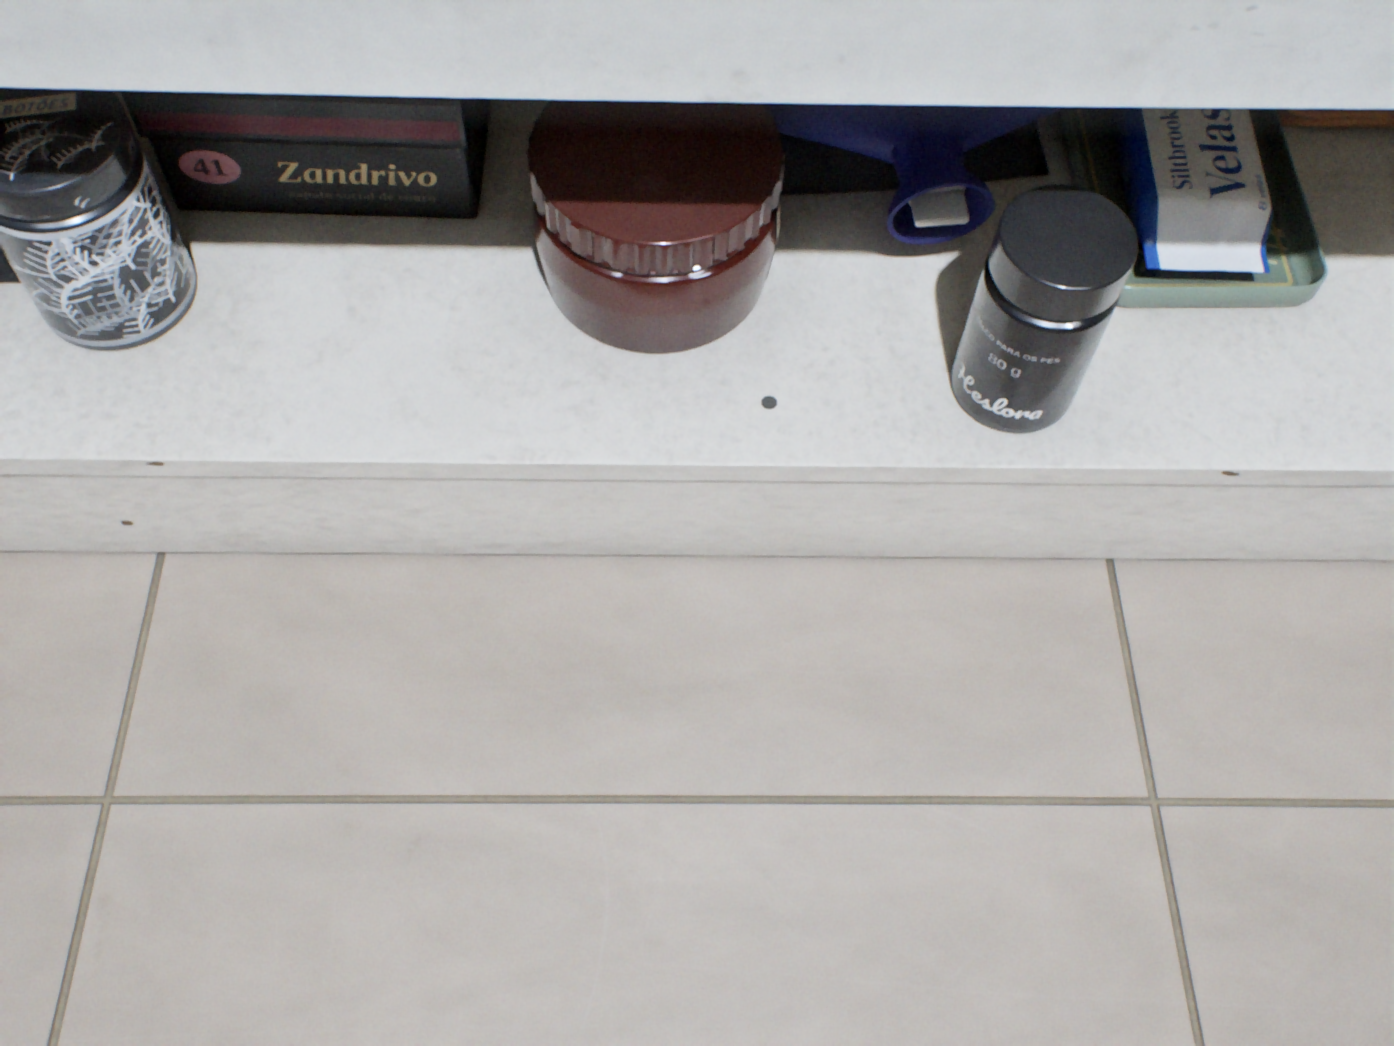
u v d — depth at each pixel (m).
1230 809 0.660
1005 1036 0.605
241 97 0.637
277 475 0.642
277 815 0.646
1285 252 0.707
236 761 0.658
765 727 0.674
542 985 0.610
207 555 0.714
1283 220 0.718
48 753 0.658
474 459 0.635
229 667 0.683
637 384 0.659
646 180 0.615
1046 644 0.701
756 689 0.684
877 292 0.691
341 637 0.692
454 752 0.663
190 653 0.686
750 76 0.467
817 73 0.466
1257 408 0.661
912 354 0.672
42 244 0.594
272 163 0.675
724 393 0.658
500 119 0.745
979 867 0.642
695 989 0.611
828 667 0.691
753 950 0.620
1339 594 0.720
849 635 0.700
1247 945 0.628
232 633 0.692
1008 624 0.706
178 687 0.677
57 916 0.620
